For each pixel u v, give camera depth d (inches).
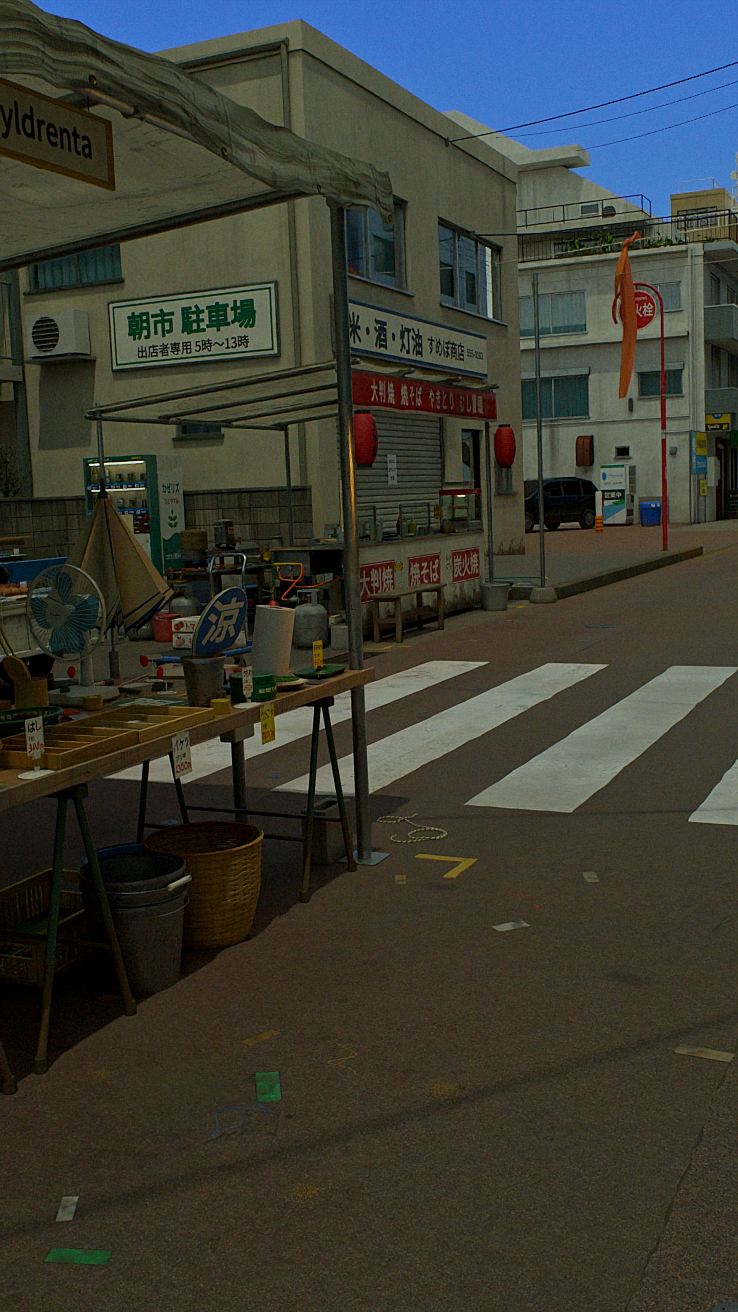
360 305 642.44
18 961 131.30
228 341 624.52
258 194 164.65
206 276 627.03
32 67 98.24
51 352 656.08
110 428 663.46
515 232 871.03
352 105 639.33
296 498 606.10
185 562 490.38
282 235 606.30
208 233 623.40
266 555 521.43
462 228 783.90
